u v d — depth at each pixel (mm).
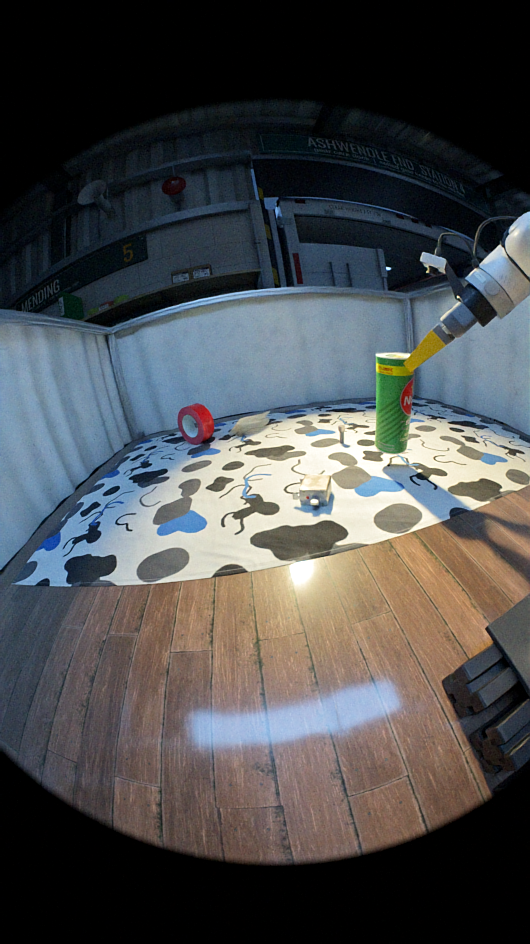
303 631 193
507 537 223
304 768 85
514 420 563
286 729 115
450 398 881
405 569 232
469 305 189
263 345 979
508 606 148
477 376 684
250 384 1052
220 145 674
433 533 269
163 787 65
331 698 133
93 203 760
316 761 89
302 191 978
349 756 88
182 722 119
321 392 1121
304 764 88
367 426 694
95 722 102
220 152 731
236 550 304
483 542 231
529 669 67
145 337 864
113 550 324
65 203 623
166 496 465
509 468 362
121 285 1186
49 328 448
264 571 267
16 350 334
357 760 84
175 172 776
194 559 296
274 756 96
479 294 170
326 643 178
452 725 83
